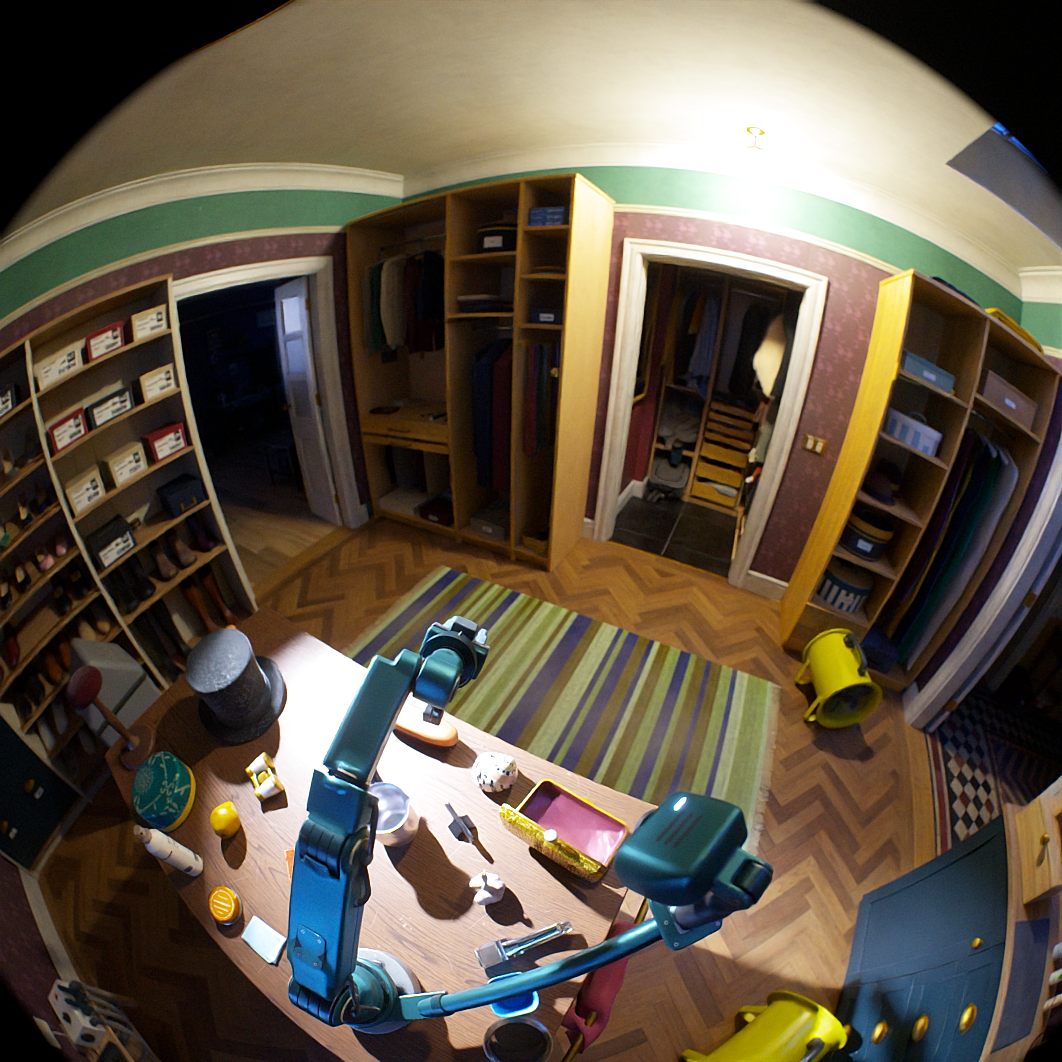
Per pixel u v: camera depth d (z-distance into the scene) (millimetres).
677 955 1073
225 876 489
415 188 1816
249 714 738
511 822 551
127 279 730
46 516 743
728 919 1164
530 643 2251
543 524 3009
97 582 1085
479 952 469
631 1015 900
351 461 2811
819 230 1194
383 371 2672
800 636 2151
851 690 1692
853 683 1571
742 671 2157
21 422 528
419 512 3043
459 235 1666
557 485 2369
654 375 3028
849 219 1048
